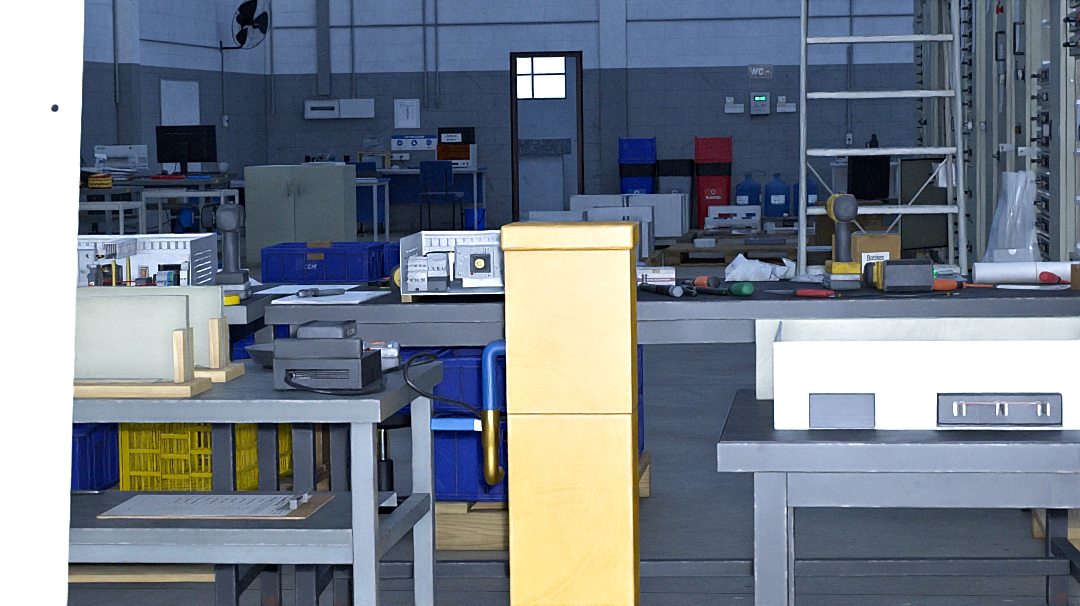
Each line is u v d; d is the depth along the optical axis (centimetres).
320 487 822.7
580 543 395.0
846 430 367.2
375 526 376.7
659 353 1341.8
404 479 881.6
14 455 185.6
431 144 2920.4
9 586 184.5
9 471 185.5
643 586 672.6
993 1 1155.2
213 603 658.1
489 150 2912.8
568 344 392.9
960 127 979.4
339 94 2929.9
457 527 733.2
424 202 2914.2
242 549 379.2
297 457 579.0
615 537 394.3
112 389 380.9
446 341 576.1
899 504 360.4
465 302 571.1
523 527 396.0
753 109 2861.2
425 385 414.0
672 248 2144.8
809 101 2862.6
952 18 1011.5
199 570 596.5
